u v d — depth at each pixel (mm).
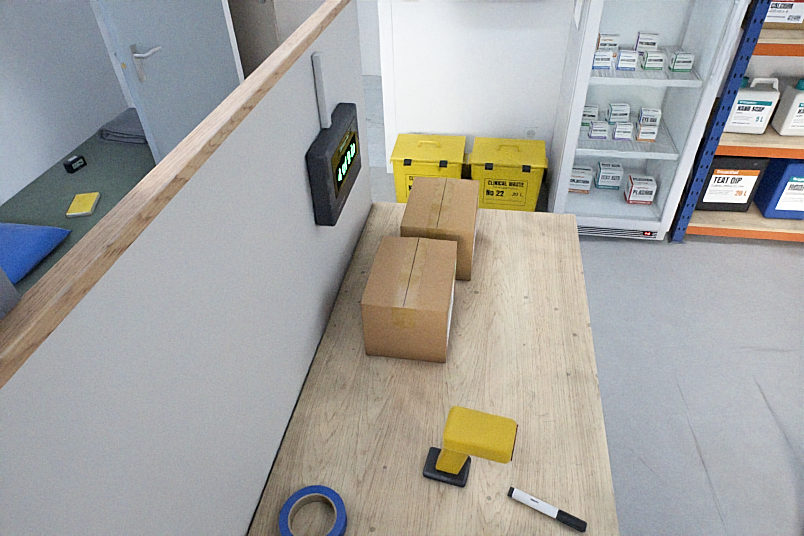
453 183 1467
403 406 1109
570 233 1545
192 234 675
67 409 490
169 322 641
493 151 3066
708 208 2929
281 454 1033
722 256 2851
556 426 1062
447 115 3302
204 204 698
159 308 618
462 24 2956
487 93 3175
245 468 899
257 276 882
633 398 2181
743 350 2356
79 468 512
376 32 4476
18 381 435
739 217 2893
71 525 507
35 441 457
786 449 1989
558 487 966
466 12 2914
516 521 922
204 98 3013
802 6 2278
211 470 779
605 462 1000
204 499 765
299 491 948
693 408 2137
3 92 2708
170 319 643
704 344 2389
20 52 2785
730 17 2176
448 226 1315
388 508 946
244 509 909
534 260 1457
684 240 2966
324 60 1129
